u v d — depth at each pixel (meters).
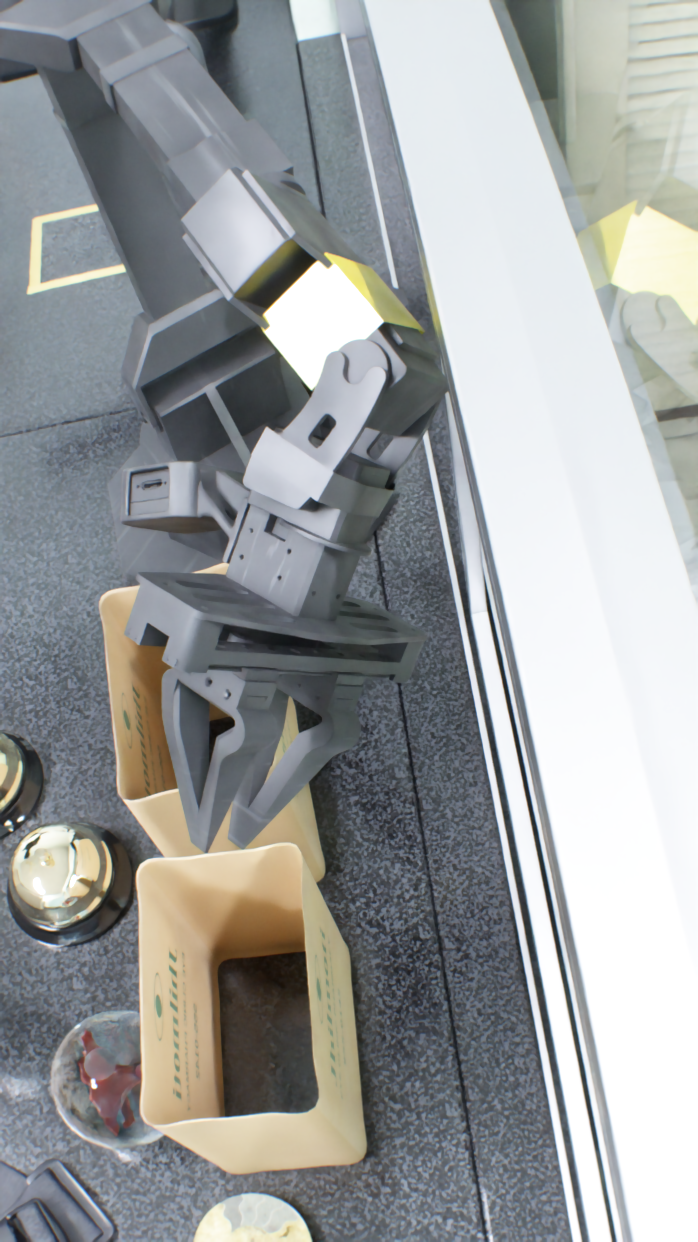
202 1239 0.672
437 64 0.508
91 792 0.840
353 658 0.559
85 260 1.120
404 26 0.526
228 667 0.505
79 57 0.582
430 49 0.515
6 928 0.797
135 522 0.583
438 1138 0.696
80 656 0.898
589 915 0.317
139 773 0.708
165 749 0.803
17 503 0.980
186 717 0.539
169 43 0.567
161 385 0.830
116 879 0.791
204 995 0.722
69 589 0.930
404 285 1.047
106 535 0.951
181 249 0.772
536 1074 0.708
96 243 1.131
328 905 0.778
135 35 0.569
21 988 0.775
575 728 0.344
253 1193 0.683
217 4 1.299
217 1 1.303
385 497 0.534
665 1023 0.300
